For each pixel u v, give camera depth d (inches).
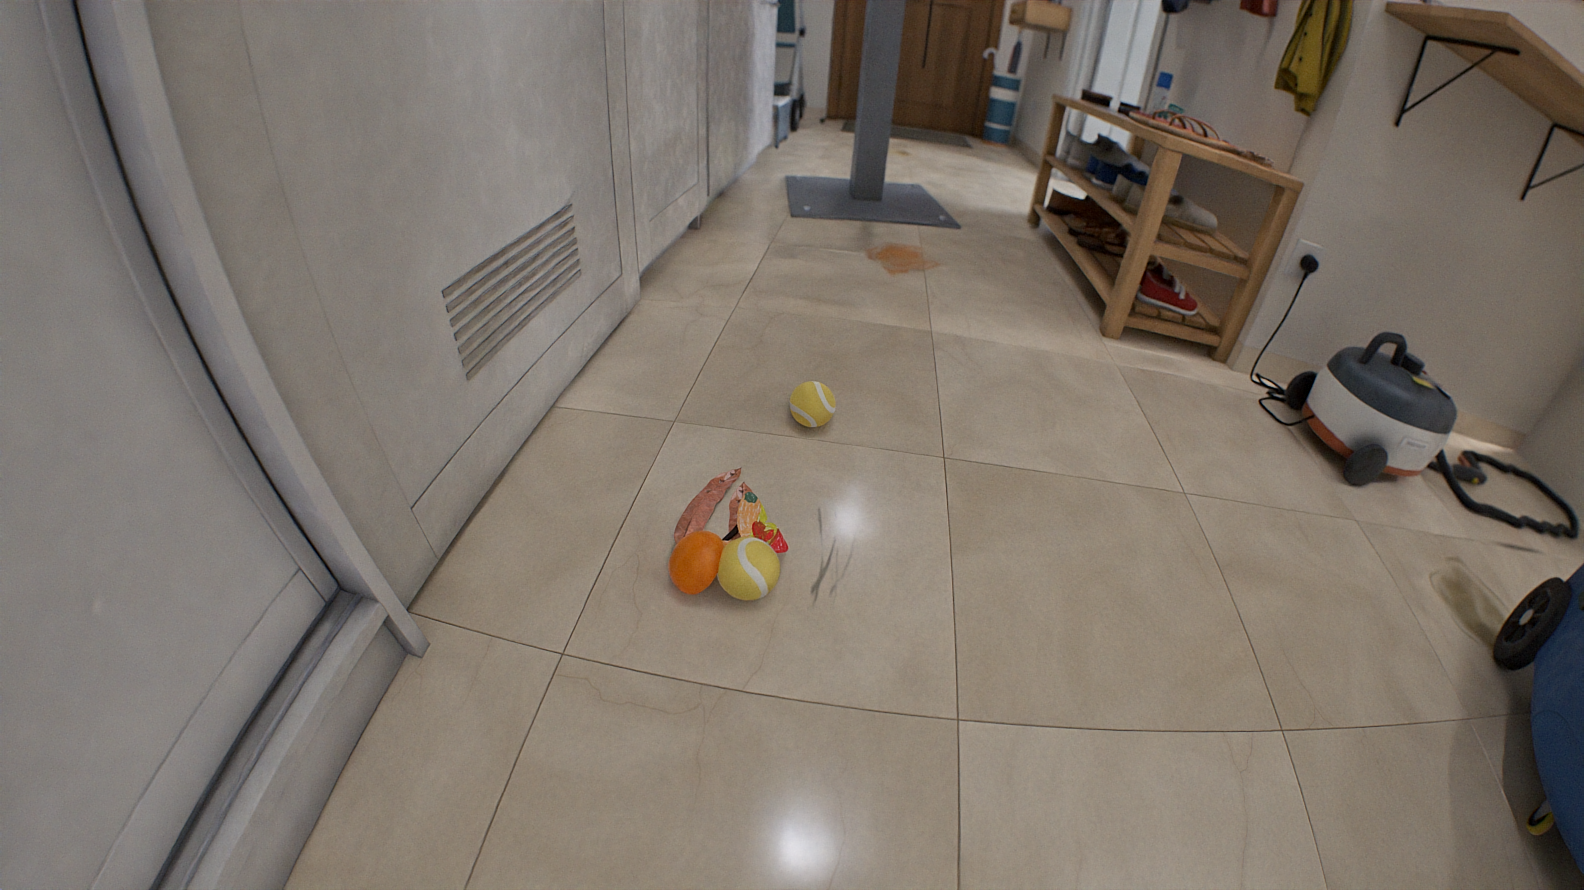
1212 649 22.71
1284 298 39.29
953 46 121.08
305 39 11.40
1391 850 14.42
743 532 26.39
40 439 6.74
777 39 125.74
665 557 25.56
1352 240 34.46
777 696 20.86
